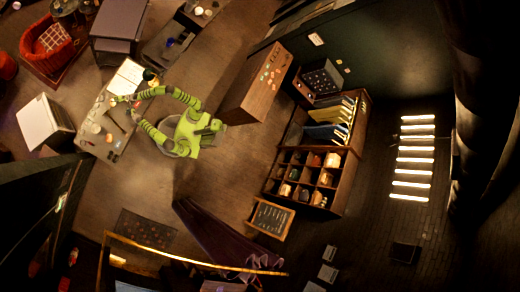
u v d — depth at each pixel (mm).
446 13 283
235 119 3102
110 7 1388
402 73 2380
